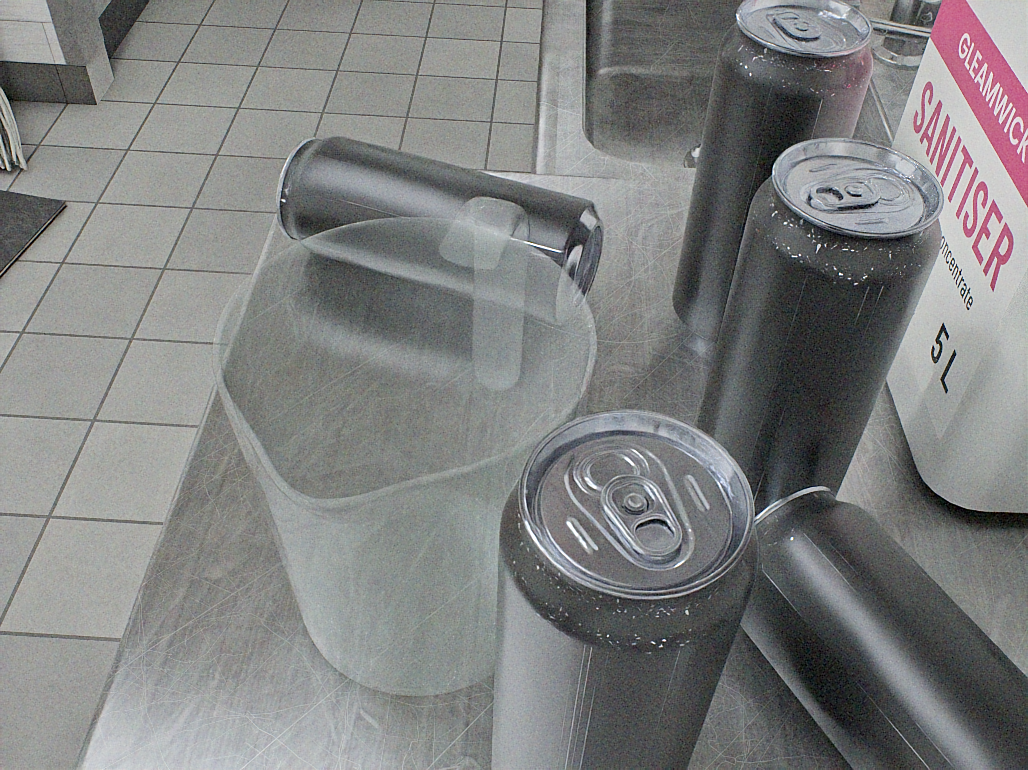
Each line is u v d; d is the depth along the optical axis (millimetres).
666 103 1047
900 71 860
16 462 1614
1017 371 392
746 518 242
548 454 257
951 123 438
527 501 245
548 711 267
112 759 364
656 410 494
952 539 446
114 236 2025
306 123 2342
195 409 1706
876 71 858
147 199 2116
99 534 1522
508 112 2406
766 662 400
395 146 2287
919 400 463
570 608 234
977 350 407
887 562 357
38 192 2120
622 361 518
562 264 488
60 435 1656
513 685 277
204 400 1721
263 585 417
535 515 247
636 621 231
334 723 377
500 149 2293
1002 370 397
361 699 384
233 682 387
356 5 2768
